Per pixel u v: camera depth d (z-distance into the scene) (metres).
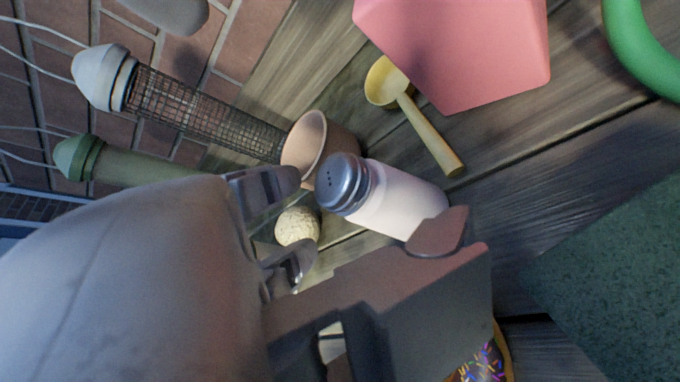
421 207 0.164
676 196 0.094
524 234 0.153
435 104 0.200
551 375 0.128
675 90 0.113
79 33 0.363
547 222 0.146
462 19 0.127
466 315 0.055
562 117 0.155
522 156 0.170
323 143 0.230
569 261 0.112
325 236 0.307
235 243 0.051
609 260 0.103
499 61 0.150
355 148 0.265
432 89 0.183
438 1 0.120
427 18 0.129
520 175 0.163
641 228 0.098
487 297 0.059
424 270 0.053
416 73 0.169
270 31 0.394
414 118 0.214
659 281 0.092
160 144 0.583
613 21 0.124
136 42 0.384
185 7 0.075
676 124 0.119
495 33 0.132
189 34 0.085
